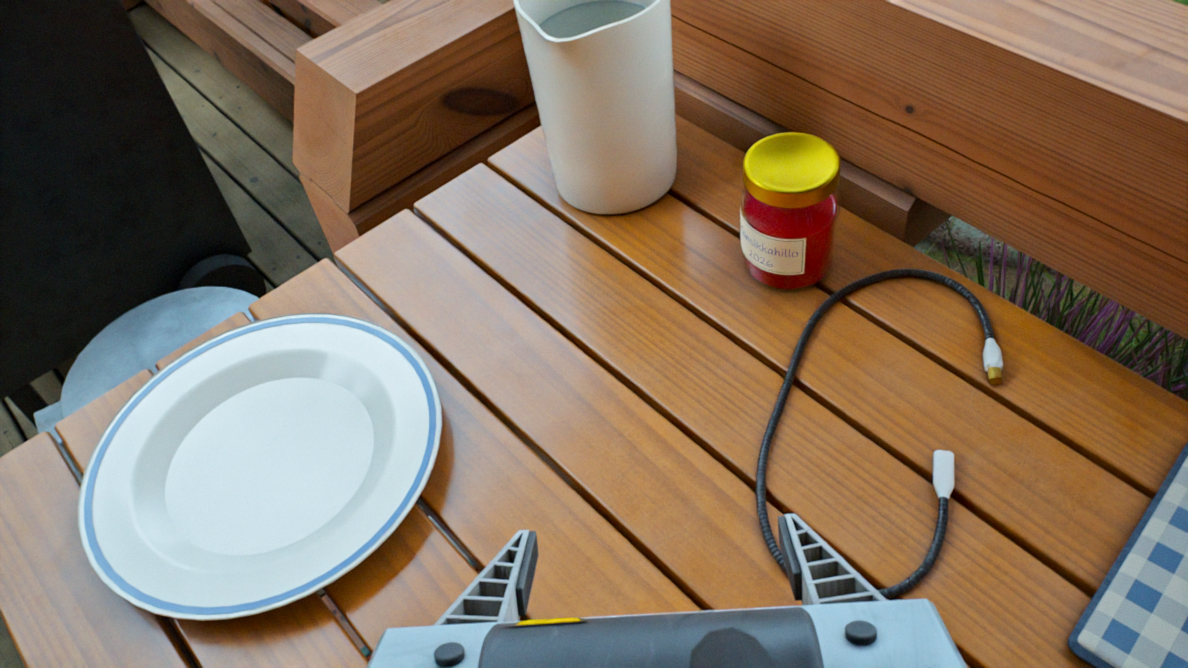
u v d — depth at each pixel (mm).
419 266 811
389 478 652
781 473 642
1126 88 598
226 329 787
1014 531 598
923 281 739
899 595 579
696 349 719
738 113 901
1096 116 616
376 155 932
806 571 245
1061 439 642
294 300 801
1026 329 698
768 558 603
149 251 1658
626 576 605
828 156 694
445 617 238
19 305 1556
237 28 2085
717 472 648
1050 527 596
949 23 664
